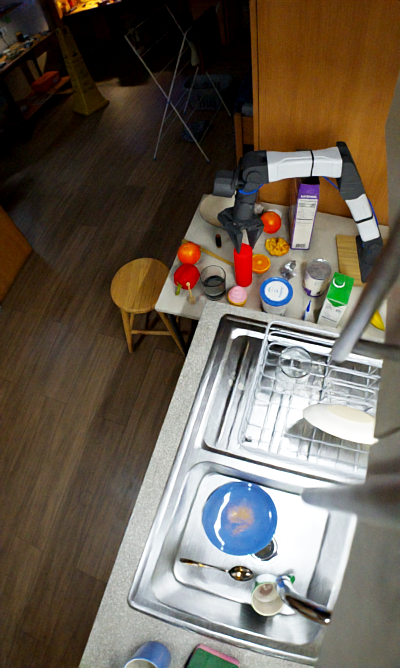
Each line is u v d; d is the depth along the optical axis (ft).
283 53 2.613
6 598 4.460
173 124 9.439
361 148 3.227
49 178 9.055
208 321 2.940
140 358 6.162
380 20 2.058
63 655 3.998
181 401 2.660
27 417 5.906
